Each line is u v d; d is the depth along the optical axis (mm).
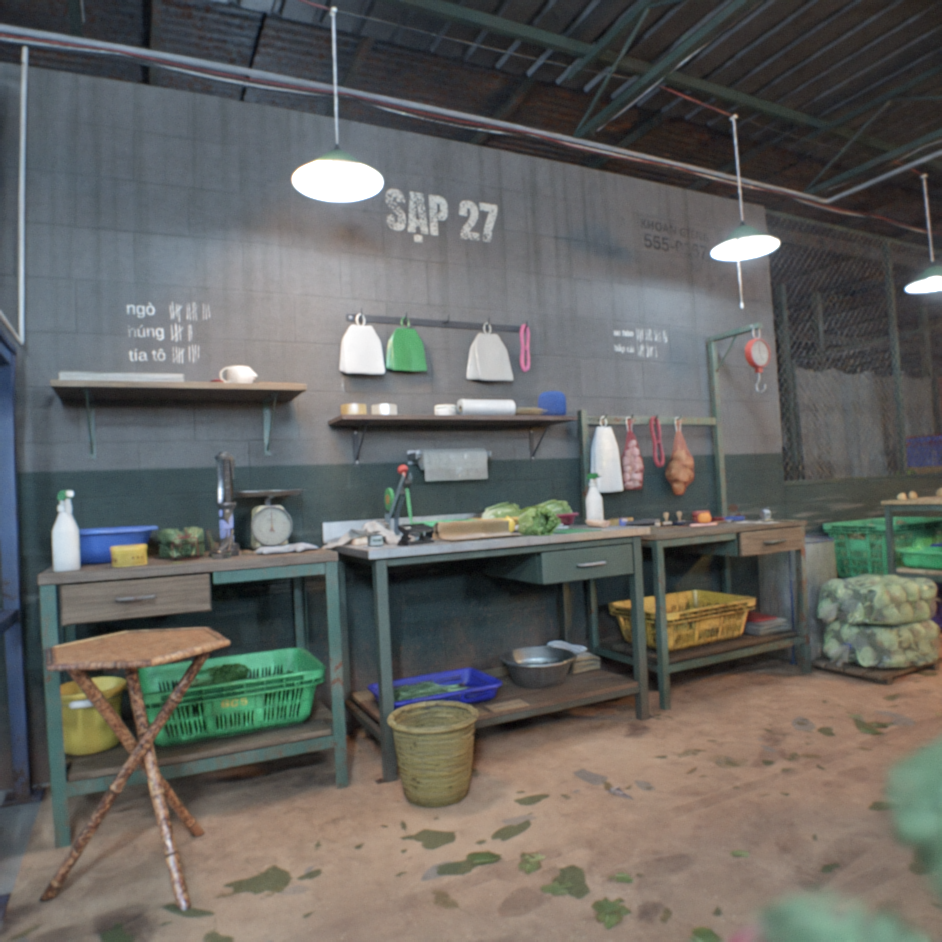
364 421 2723
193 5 3230
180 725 2277
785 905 233
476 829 1903
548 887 1593
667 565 3593
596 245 3486
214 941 1429
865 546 3840
